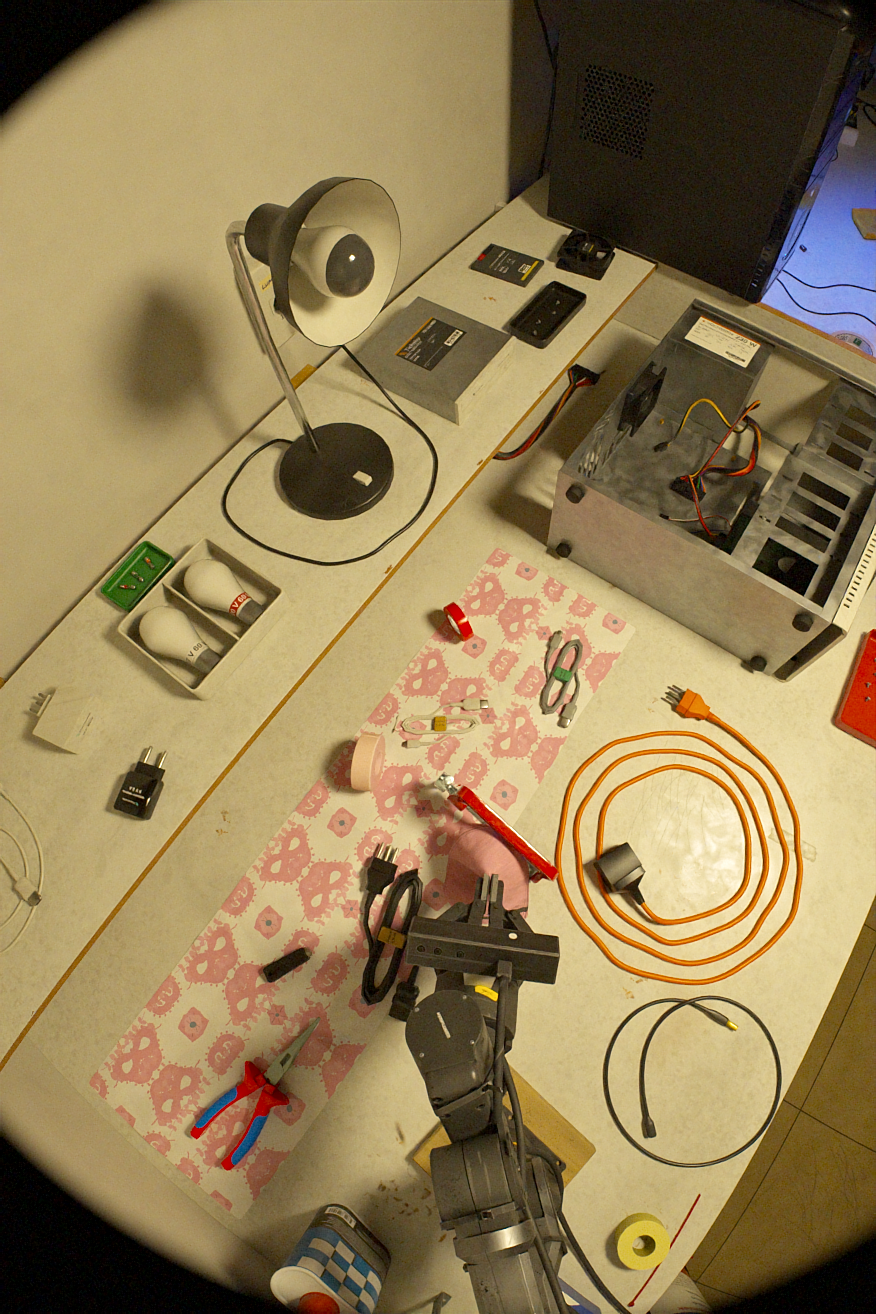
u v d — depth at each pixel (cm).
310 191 41.5
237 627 71.0
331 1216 56.0
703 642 87.2
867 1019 132.6
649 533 76.0
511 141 101.6
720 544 87.2
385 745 80.7
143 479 76.0
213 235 65.6
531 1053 66.3
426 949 48.5
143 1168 58.1
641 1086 64.5
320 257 45.0
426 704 83.0
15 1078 56.1
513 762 79.9
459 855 69.3
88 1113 60.3
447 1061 40.3
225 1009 67.4
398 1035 66.9
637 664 85.7
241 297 73.9
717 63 69.0
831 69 62.1
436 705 83.0
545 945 49.0
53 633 70.8
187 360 72.2
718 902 73.1
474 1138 40.6
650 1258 55.4
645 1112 63.2
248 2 51.1
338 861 74.5
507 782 78.8
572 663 85.6
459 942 48.3
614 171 89.3
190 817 63.4
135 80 47.8
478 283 96.3
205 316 71.0
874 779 79.2
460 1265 56.8
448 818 76.9
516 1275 33.8
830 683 84.8
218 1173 59.9
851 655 86.6
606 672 85.1
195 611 71.8
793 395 94.1
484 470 99.3
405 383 83.0
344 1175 60.6
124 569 73.7
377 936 70.1
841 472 80.3
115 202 53.9
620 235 97.7
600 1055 66.2
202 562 68.7
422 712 82.5
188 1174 59.6
